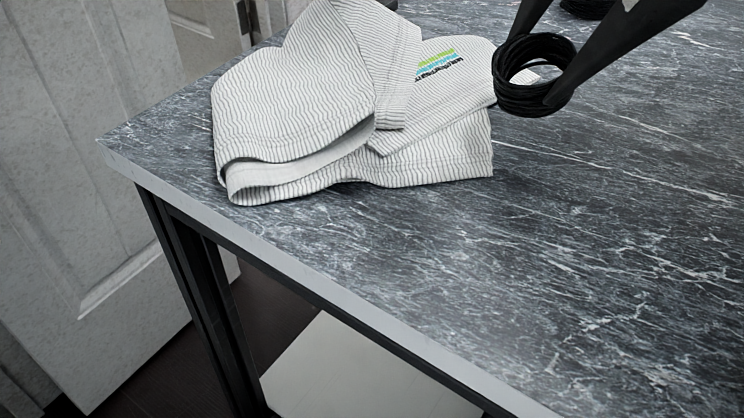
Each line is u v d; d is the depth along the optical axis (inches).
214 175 15.15
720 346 11.47
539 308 12.11
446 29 21.07
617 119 17.04
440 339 11.56
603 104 17.60
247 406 28.12
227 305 22.61
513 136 16.42
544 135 16.46
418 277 12.70
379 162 15.37
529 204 14.40
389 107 16.21
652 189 14.82
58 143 27.87
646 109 17.42
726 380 10.93
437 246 13.37
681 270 12.88
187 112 17.21
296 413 29.66
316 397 30.30
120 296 35.74
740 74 18.89
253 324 44.02
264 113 16.11
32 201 28.00
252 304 45.37
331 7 17.82
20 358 35.54
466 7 22.38
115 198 32.35
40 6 24.42
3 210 26.80
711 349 11.42
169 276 38.98
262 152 15.03
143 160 15.58
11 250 27.91
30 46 24.77
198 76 64.43
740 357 11.29
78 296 33.25
